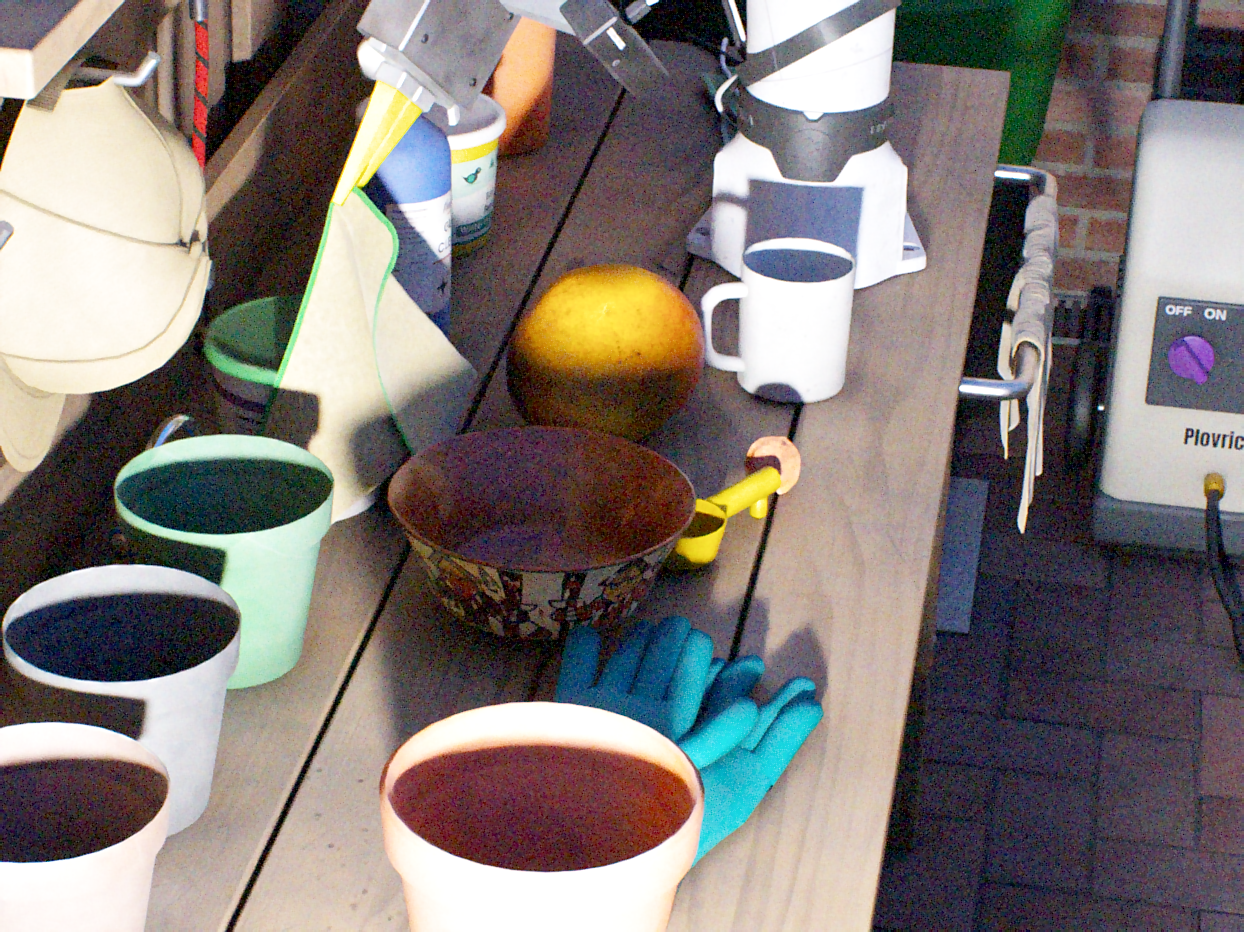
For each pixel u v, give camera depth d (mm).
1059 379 4222
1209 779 3366
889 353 2372
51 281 1801
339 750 1861
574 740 1646
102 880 1566
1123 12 4275
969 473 3970
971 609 3659
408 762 1602
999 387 2455
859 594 2048
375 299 2017
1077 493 3933
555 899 1512
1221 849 3250
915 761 3176
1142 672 3556
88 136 1809
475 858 1651
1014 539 3821
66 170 1797
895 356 2368
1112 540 3781
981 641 3603
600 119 2777
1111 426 3732
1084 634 3626
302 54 2546
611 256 2514
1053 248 2714
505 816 1652
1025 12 3839
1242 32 4262
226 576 1866
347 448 2055
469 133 2451
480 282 2460
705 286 2469
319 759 1852
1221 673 3560
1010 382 2458
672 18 4383
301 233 2532
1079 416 3890
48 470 1984
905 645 1992
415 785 1613
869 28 2394
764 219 2460
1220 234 3617
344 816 1801
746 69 2430
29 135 1794
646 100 2822
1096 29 4291
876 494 2171
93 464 2077
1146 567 3771
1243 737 3442
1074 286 4459
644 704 1857
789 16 2387
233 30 2545
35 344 1825
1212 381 3669
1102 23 4286
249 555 1855
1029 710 3475
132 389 2147
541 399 2157
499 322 2396
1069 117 4352
